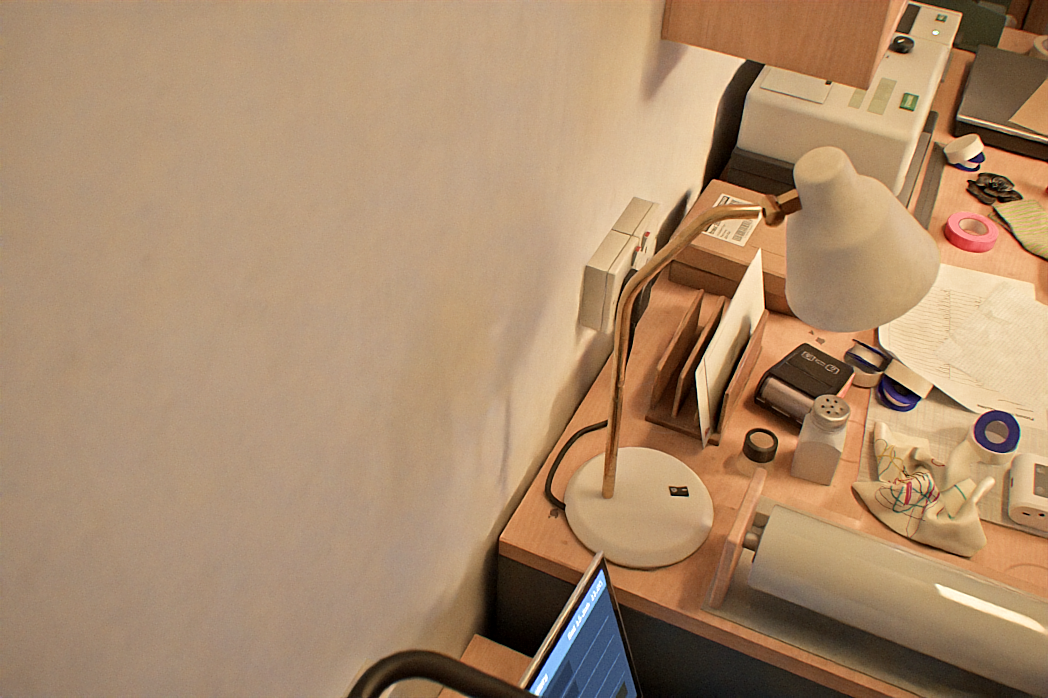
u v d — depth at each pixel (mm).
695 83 1364
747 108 1520
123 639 557
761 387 1256
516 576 1154
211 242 520
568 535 1131
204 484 584
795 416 1235
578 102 962
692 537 1111
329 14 551
